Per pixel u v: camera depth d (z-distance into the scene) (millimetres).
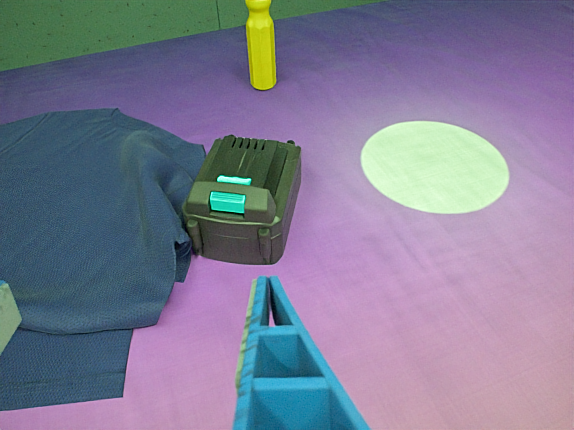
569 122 507
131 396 304
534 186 437
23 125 516
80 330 326
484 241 391
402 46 634
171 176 415
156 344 330
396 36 655
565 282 361
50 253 386
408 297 354
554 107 528
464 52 621
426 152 474
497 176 447
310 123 512
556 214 411
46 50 1353
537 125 504
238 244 360
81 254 385
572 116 515
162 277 352
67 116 527
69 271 373
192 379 311
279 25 686
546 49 625
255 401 69
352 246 390
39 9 1277
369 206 422
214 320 343
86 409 298
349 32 666
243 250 364
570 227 400
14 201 431
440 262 377
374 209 419
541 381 306
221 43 649
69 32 1344
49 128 511
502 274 367
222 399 302
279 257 375
